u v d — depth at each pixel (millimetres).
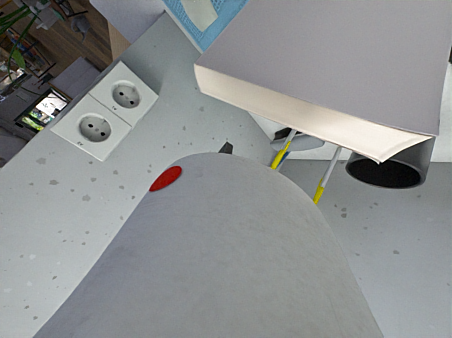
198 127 357
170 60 317
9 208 227
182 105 335
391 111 76
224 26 263
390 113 76
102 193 280
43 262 250
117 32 520
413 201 253
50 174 245
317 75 91
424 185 255
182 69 329
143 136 304
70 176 257
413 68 85
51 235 252
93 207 275
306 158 444
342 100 83
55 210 251
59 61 4822
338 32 102
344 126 86
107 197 284
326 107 82
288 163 491
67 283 266
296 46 101
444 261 202
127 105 267
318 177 393
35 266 245
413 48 90
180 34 322
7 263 231
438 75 81
